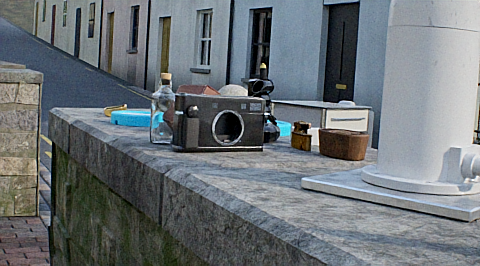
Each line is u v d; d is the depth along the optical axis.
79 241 1.220
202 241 0.635
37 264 3.265
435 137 0.605
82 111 1.409
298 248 0.471
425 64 0.601
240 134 0.901
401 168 0.621
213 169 0.740
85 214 1.188
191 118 0.856
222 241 0.592
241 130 0.901
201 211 0.638
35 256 3.394
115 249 1.014
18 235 3.763
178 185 0.697
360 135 0.882
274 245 0.503
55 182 1.497
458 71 0.600
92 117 1.294
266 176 0.716
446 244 0.464
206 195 0.632
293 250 0.477
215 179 0.675
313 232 0.485
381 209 0.573
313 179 0.642
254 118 0.910
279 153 0.920
